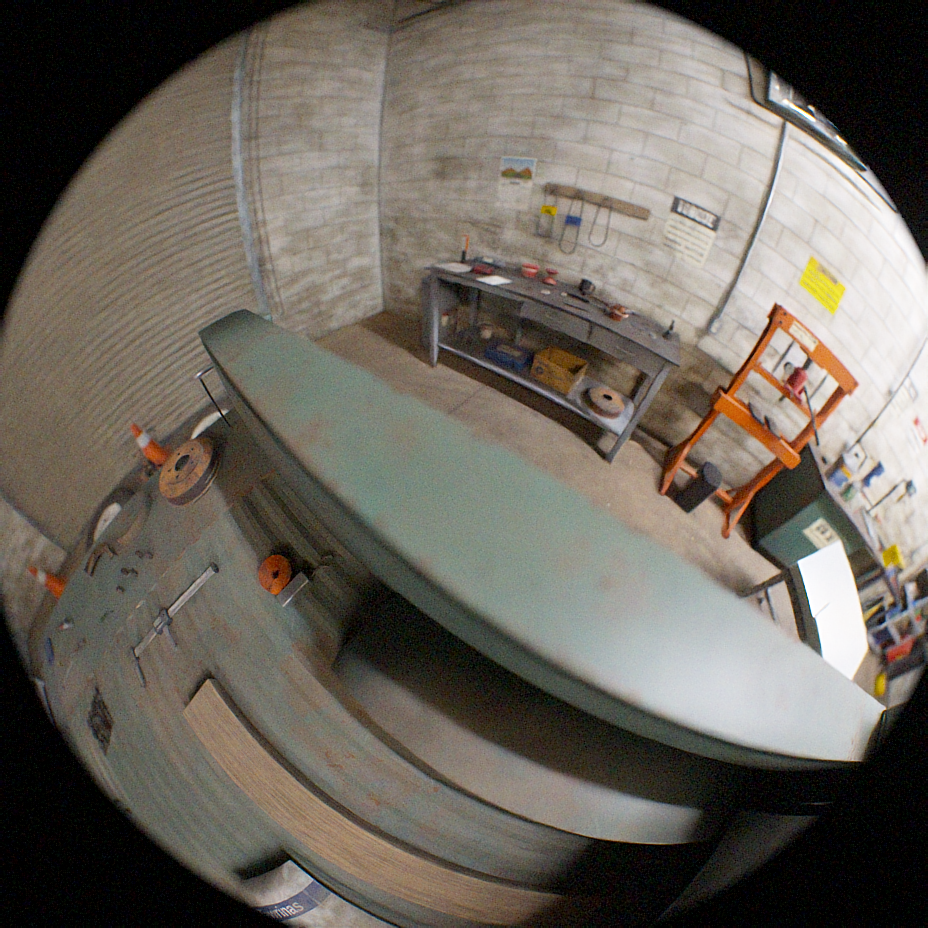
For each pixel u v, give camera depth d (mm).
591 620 140
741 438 1633
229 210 1027
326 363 271
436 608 254
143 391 1188
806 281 666
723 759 156
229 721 259
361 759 311
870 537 626
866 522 694
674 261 1254
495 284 1526
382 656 344
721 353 1417
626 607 145
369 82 832
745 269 955
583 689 153
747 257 885
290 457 236
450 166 1533
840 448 950
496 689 299
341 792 250
